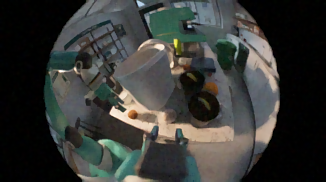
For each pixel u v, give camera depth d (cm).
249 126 57.5
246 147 38.6
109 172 13.6
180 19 45.3
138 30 239.5
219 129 22.2
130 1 113.6
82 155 8.8
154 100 31.2
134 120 35.7
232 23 89.1
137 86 23.8
